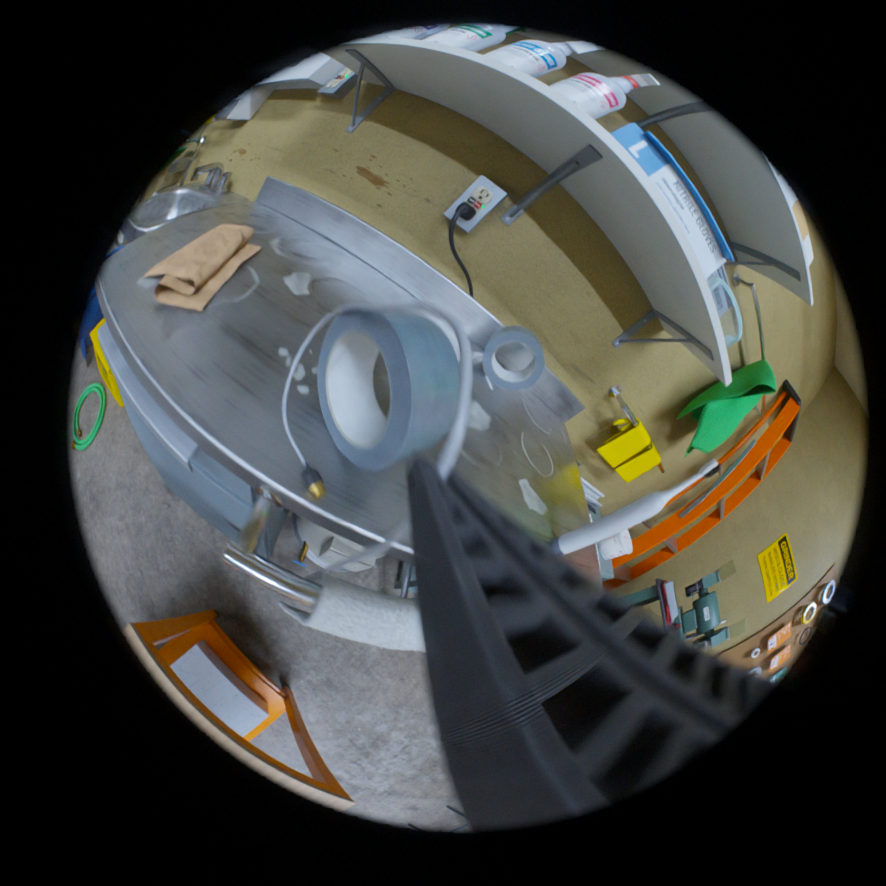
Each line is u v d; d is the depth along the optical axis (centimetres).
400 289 43.3
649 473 88.2
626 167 13.1
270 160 20.3
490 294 49.9
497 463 33.0
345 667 55.4
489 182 30.0
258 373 16.1
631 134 9.4
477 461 30.3
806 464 41.3
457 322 7.6
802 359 33.0
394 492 20.3
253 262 20.0
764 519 61.7
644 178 13.3
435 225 39.8
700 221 14.5
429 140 25.8
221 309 14.7
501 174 31.3
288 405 17.1
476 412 36.5
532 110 12.0
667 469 86.2
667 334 49.6
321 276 28.7
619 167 14.1
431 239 42.0
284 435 15.8
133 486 26.0
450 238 32.6
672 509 111.2
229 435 12.3
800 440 49.5
